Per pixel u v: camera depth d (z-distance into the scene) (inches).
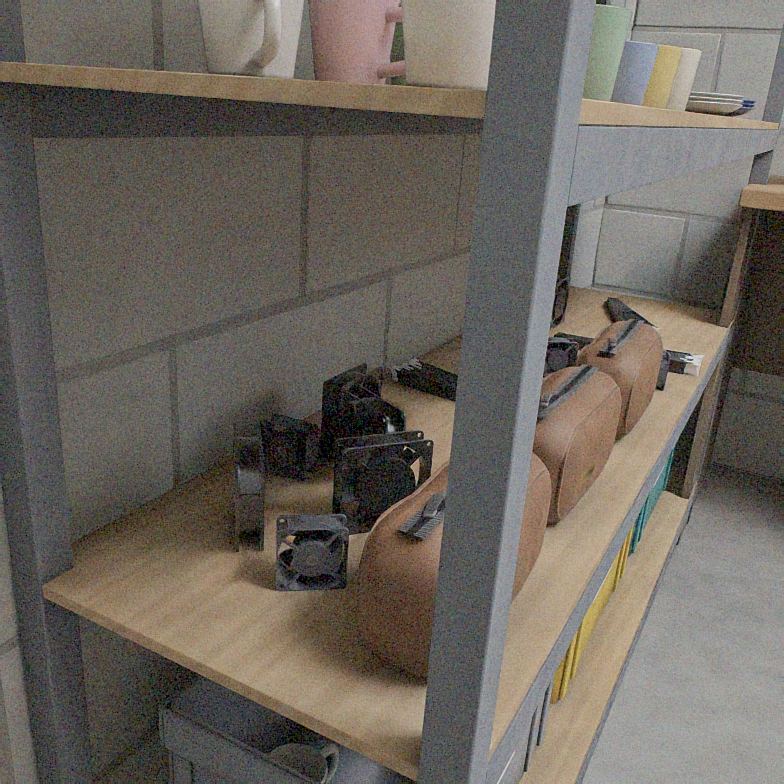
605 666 46.98
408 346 49.15
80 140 24.45
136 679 32.88
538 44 12.99
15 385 22.70
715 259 81.23
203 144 29.25
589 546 29.70
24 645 26.66
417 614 20.48
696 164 27.86
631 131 18.04
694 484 70.92
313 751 35.03
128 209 26.76
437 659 17.88
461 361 15.39
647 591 54.71
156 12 25.99
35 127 22.23
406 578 20.44
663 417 43.03
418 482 30.65
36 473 23.99
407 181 44.03
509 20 13.11
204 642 23.13
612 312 63.81
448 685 17.94
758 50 74.13
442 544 16.89
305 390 39.58
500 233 14.25
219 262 31.54
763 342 80.04
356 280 41.67
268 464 33.66
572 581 27.40
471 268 14.72
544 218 13.81
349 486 29.29
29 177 21.50
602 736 47.98
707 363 53.20
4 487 24.49
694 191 80.35
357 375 35.47
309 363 39.34
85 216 25.25
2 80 19.49
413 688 21.89
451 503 16.46
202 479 32.71
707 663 55.10
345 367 42.70
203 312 31.36
